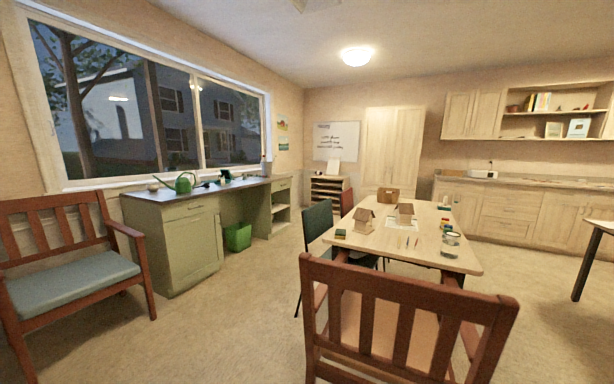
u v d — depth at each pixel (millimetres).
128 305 1664
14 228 1300
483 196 2853
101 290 1253
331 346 767
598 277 2200
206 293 1821
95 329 1442
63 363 1215
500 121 2859
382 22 1984
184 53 2072
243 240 2560
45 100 1417
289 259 2411
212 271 2096
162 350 1306
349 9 1811
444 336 578
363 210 1321
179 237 1682
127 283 1361
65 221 1430
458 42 2312
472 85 3138
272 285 1948
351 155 4097
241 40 2380
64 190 1474
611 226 1537
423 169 3635
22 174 1308
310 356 820
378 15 1882
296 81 3788
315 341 791
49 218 1418
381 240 1217
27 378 1045
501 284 2044
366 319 662
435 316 1030
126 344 1339
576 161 2846
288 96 3785
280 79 3521
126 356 1263
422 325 971
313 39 2321
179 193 1758
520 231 2769
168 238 1598
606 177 2727
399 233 1327
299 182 4508
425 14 1853
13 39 1218
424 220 1589
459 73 3172
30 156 1327
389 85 3593
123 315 1566
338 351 762
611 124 2455
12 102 1247
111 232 1617
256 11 1867
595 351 1368
